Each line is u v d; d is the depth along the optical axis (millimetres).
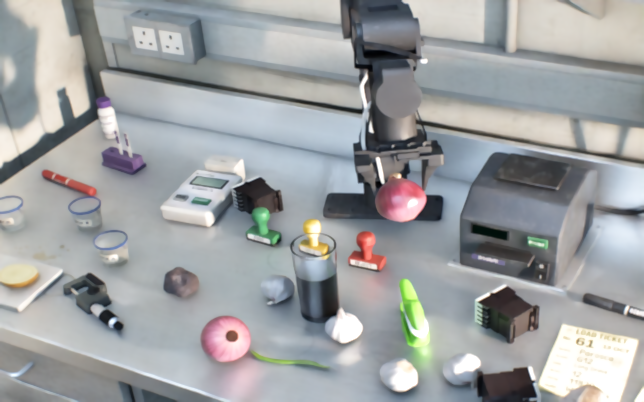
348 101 1866
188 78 2024
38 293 1601
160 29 1871
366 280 1580
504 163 1570
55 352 1514
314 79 1874
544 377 1367
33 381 1654
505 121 1730
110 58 2093
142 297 1583
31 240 1743
